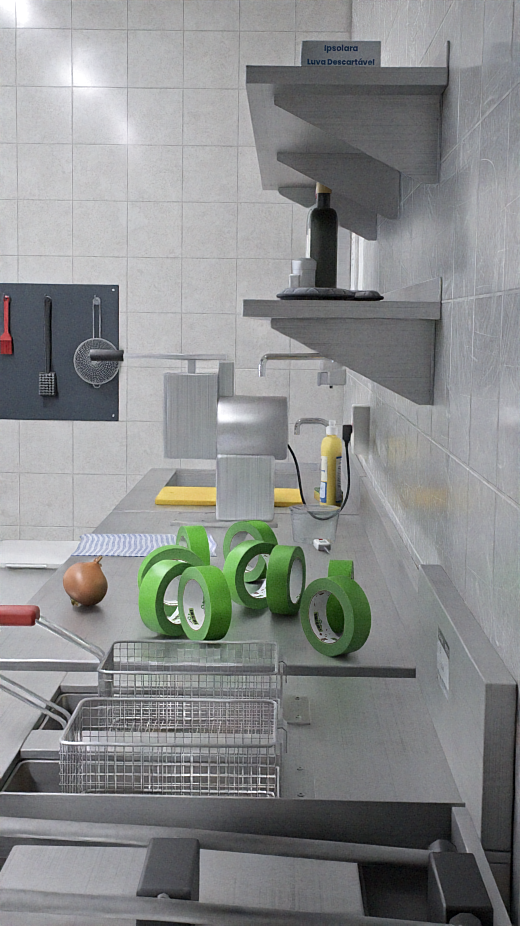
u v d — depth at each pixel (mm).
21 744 1519
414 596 1956
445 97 1848
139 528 3111
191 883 959
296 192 3193
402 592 2149
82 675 1816
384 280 2920
